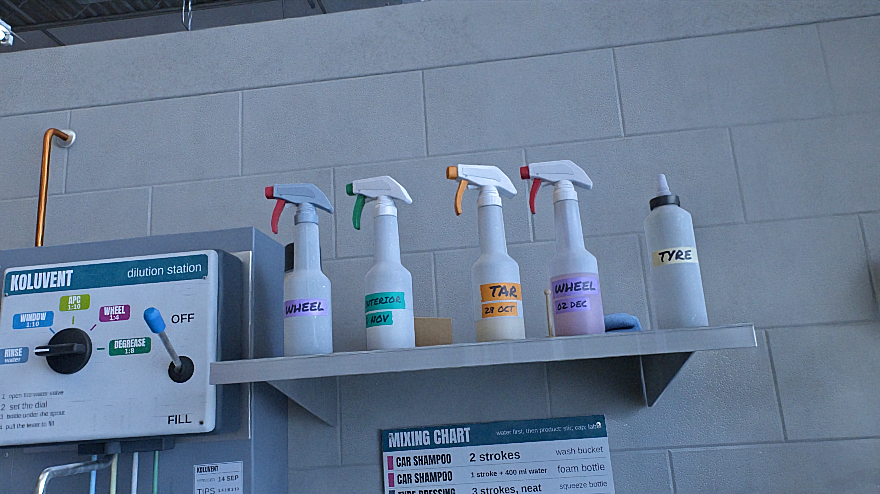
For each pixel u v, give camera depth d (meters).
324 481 1.243
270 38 1.473
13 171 1.474
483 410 1.238
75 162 1.461
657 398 1.112
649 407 1.204
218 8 7.527
